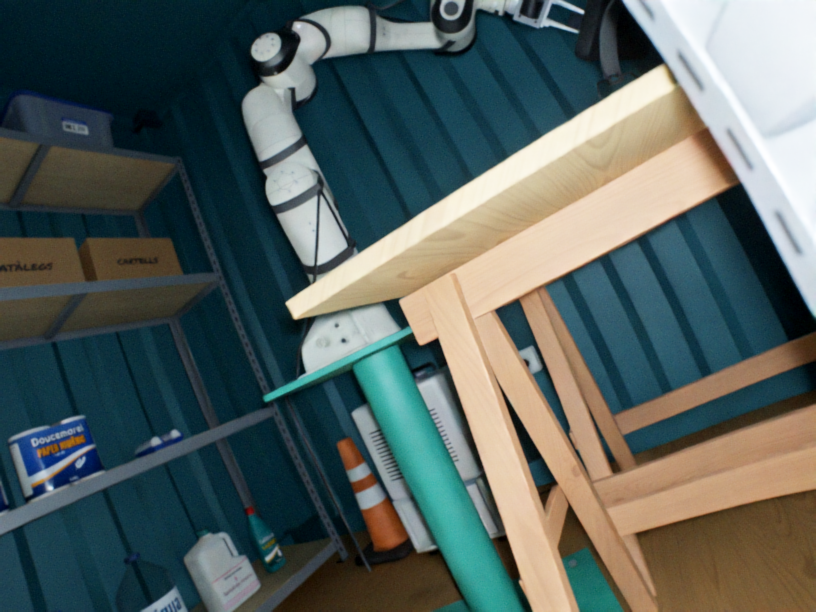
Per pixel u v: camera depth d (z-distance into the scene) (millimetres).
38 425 1354
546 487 1468
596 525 673
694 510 623
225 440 1911
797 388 1113
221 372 2143
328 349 815
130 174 1801
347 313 805
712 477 609
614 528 674
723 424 1198
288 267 2013
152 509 1540
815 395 1066
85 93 1973
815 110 150
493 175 309
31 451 1064
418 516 1341
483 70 1523
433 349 1683
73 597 1230
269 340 2108
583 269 1433
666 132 363
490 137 1520
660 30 162
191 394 1924
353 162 1808
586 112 275
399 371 817
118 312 1641
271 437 2138
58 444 1124
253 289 2129
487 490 1226
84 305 1425
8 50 1607
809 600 590
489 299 562
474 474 1240
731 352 1230
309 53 910
